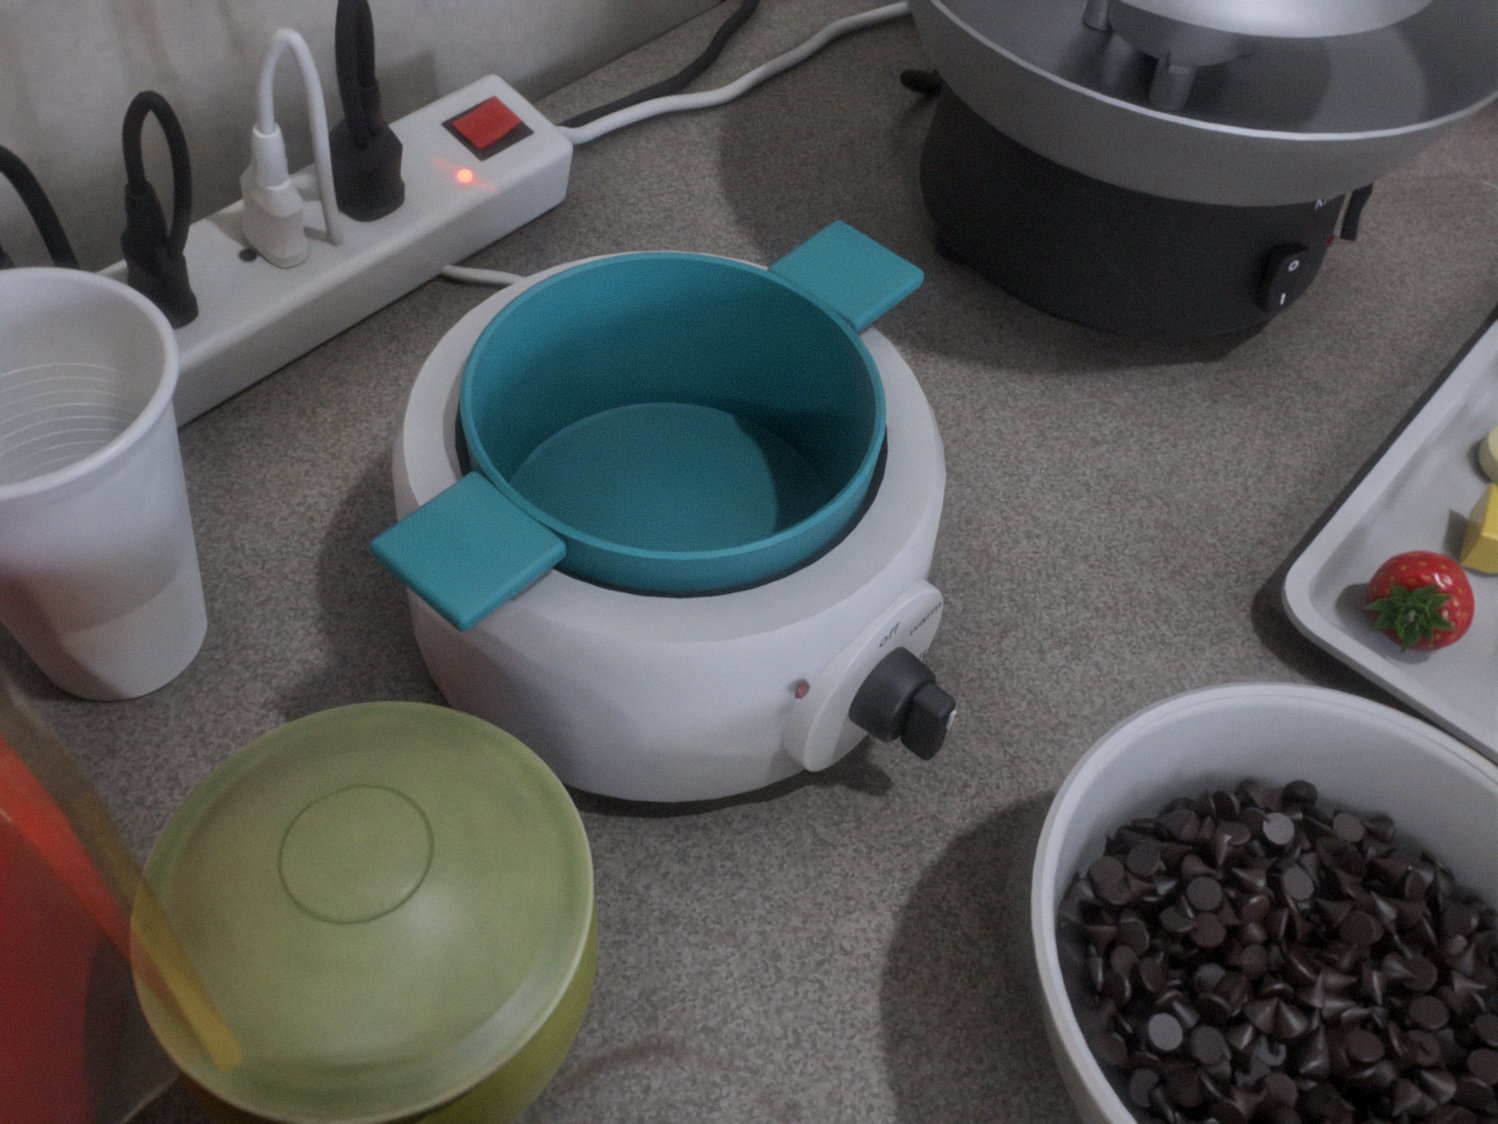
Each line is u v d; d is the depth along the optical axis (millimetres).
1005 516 505
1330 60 552
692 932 398
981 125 529
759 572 372
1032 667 465
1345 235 564
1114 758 365
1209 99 528
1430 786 379
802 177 618
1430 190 651
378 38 569
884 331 561
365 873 291
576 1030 324
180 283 463
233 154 546
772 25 692
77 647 399
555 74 661
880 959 397
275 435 500
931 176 573
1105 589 488
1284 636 481
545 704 382
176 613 414
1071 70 533
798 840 418
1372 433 547
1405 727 376
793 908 405
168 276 457
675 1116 366
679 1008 384
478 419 402
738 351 453
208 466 489
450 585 348
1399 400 560
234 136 542
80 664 407
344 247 511
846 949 398
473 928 293
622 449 459
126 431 347
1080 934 366
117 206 520
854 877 412
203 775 415
